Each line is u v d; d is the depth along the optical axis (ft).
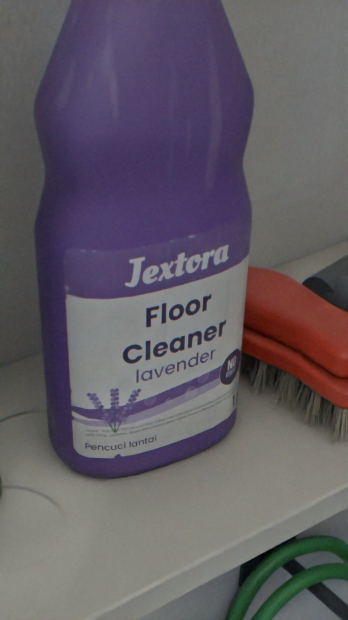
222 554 1.614
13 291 1.832
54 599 1.514
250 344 1.838
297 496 1.706
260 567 2.768
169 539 1.616
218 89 1.354
